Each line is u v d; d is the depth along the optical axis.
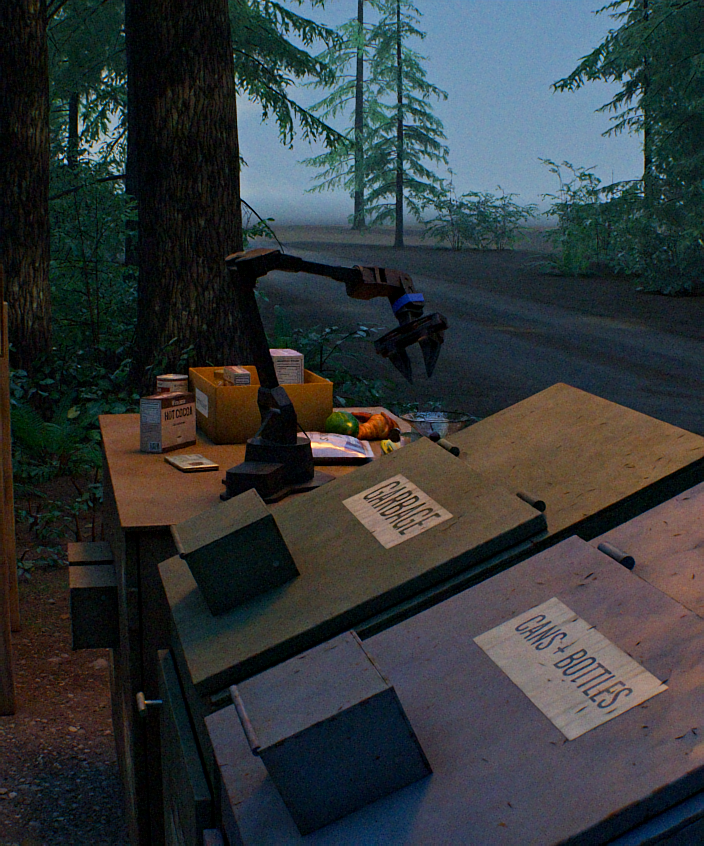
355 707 1.224
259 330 2.656
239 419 3.162
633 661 1.288
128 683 2.520
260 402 2.736
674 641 1.290
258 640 1.751
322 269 2.701
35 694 4.240
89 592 2.824
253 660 1.712
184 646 1.840
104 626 2.842
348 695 1.246
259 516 1.908
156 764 2.472
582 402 2.209
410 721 1.368
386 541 1.902
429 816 1.180
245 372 3.193
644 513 1.679
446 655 1.479
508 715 1.295
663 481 1.765
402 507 2.011
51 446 7.833
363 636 1.715
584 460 1.950
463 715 1.333
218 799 1.711
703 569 1.464
